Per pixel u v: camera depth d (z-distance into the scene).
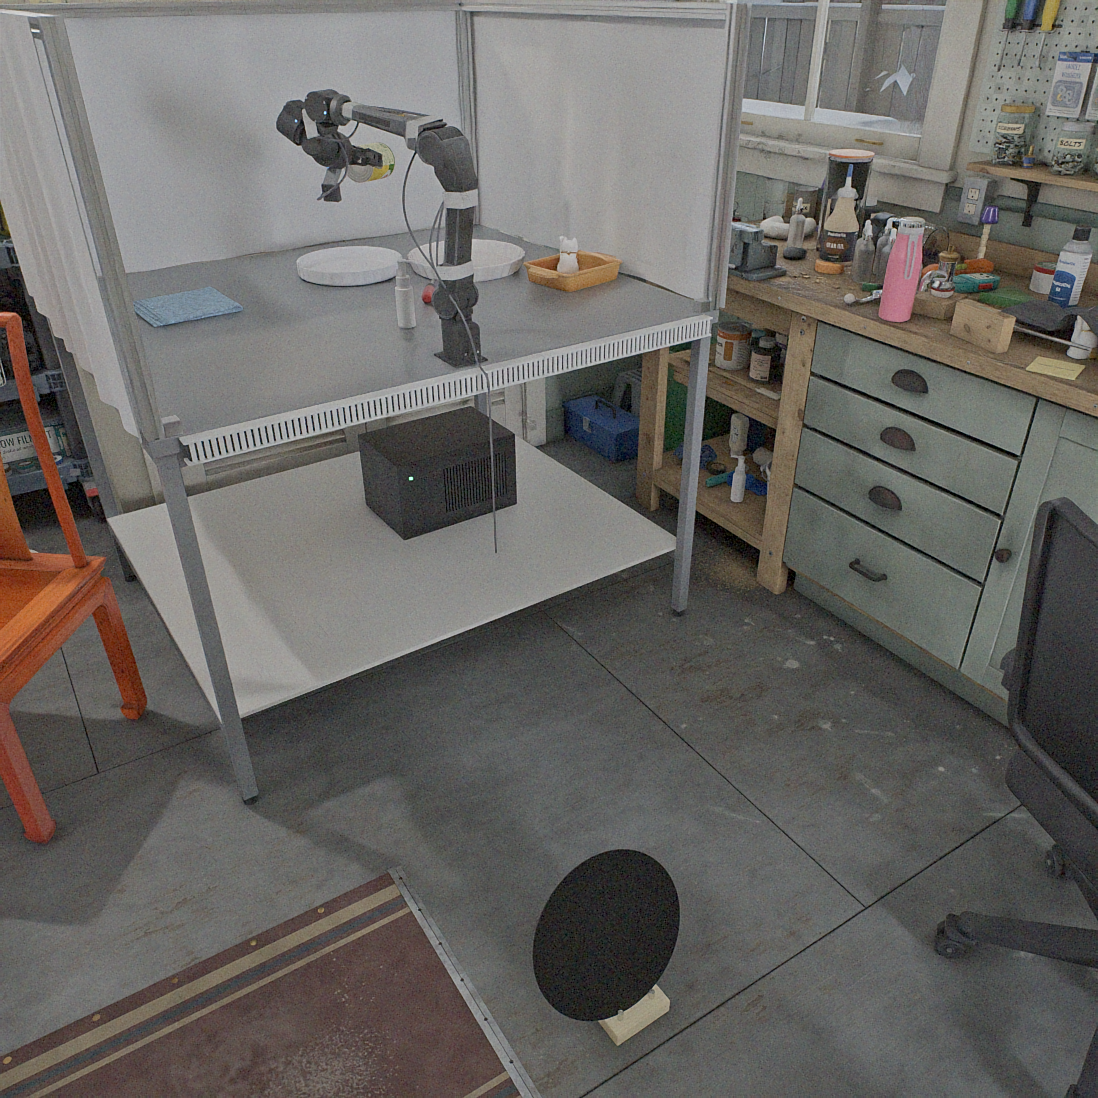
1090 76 2.157
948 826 2.011
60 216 1.543
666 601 2.746
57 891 1.873
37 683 2.432
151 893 1.868
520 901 1.850
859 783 2.120
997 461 2.012
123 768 2.167
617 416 3.605
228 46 2.416
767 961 1.735
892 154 2.730
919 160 2.661
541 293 2.331
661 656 2.522
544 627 2.637
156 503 2.949
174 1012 1.647
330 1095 1.523
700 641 2.579
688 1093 1.529
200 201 2.537
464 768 2.164
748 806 2.062
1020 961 1.733
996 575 2.097
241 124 2.516
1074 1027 1.623
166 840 1.984
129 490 2.894
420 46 2.697
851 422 2.330
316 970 1.717
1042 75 2.253
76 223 1.420
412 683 2.428
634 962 1.621
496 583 2.416
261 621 2.275
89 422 2.572
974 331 1.974
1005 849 1.958
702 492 2.991
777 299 2.356
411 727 2.284
